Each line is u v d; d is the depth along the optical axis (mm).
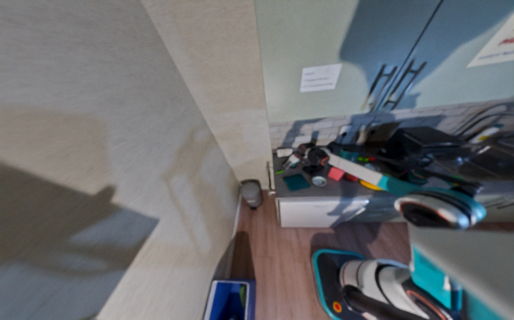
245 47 685
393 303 486
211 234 974
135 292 447
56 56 325
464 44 431
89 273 346
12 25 271
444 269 120
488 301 95
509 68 476
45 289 280
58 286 297
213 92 873
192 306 710
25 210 267
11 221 252
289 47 453
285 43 445
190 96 873
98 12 418
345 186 872
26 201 268
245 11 587
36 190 281
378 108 613
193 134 867
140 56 546
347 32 419
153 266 518
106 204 393
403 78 513
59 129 319
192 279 729
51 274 289
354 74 509
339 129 1061
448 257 118
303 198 865
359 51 454
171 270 599
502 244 126
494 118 936
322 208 938
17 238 256
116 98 445
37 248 276
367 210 1061
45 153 296
